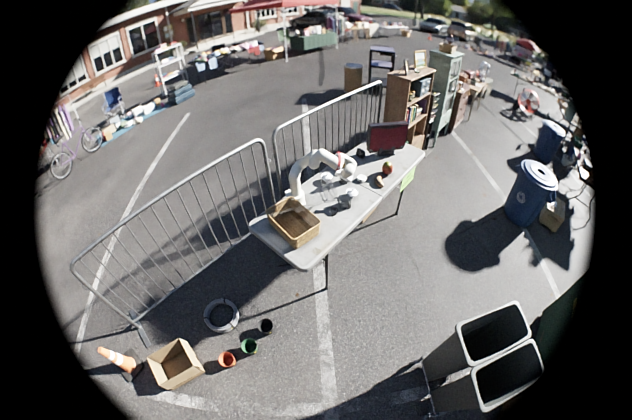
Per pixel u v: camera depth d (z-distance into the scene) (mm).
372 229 2824
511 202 2722
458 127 4513
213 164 1919
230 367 1826
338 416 1534
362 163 2424
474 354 1584
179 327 2058
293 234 1861
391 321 2084
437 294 2221
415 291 2269
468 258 2467
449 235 2703
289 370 1823
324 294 2312
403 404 1552
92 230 2933
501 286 2178
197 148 4216
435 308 2124
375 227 2842
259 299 2290
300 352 1934
